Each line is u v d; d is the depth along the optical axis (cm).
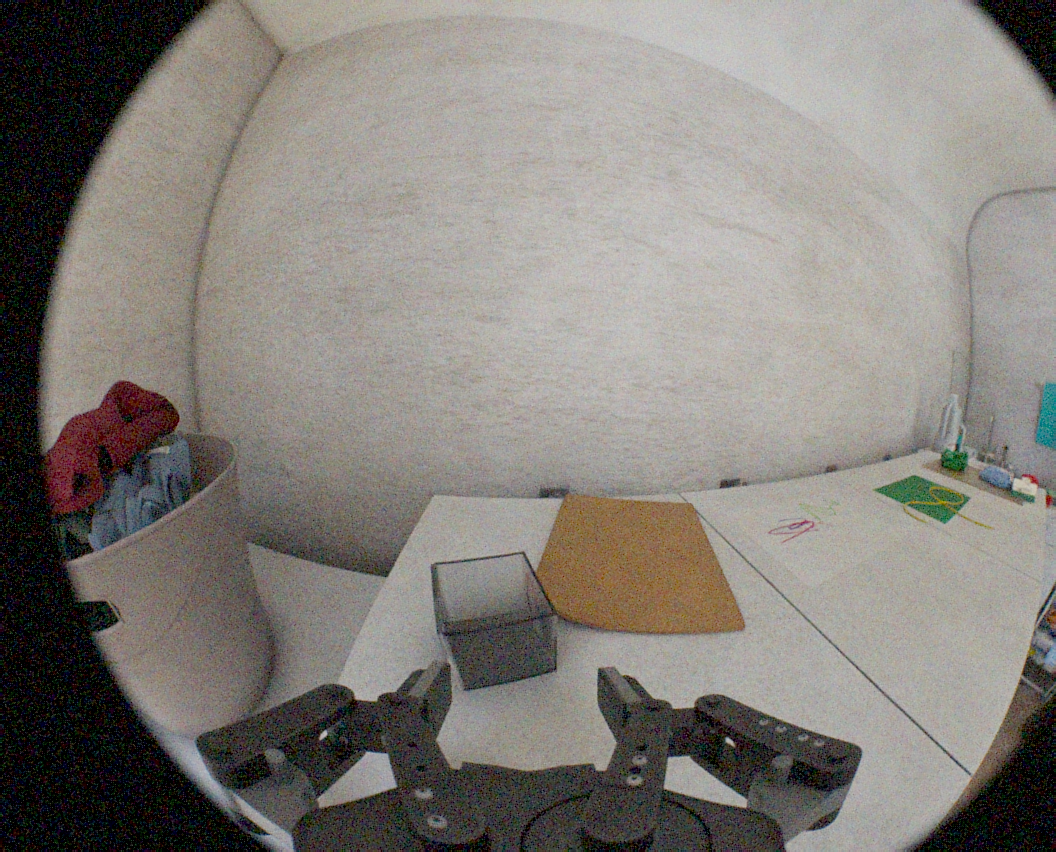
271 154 34.1
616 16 42.5
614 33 45.5
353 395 51.7
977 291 94.1
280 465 49.4
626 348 61.0
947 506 36.4
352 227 45.7
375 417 53.4
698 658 19.8
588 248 56.3
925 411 93.6
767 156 59.5
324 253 45.2
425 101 42.5
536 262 54.9
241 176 32.3
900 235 74.7
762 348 67.2
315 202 41.9
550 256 55.2
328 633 28.1
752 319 65.5
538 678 17.7
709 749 5.0
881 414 83.1
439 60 39.7
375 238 47.4
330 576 40.3
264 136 31.2
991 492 35.3
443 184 48.3
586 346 59.4
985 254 79.5
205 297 36.3
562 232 54.8
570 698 16.1
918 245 78.6
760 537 38.8
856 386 77.2
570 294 57.2
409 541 32.9
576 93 48.8
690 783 8.5
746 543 37.7
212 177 25.5
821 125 60.8
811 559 32.0
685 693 16.3
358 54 32.3
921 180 71.2
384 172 44.7
